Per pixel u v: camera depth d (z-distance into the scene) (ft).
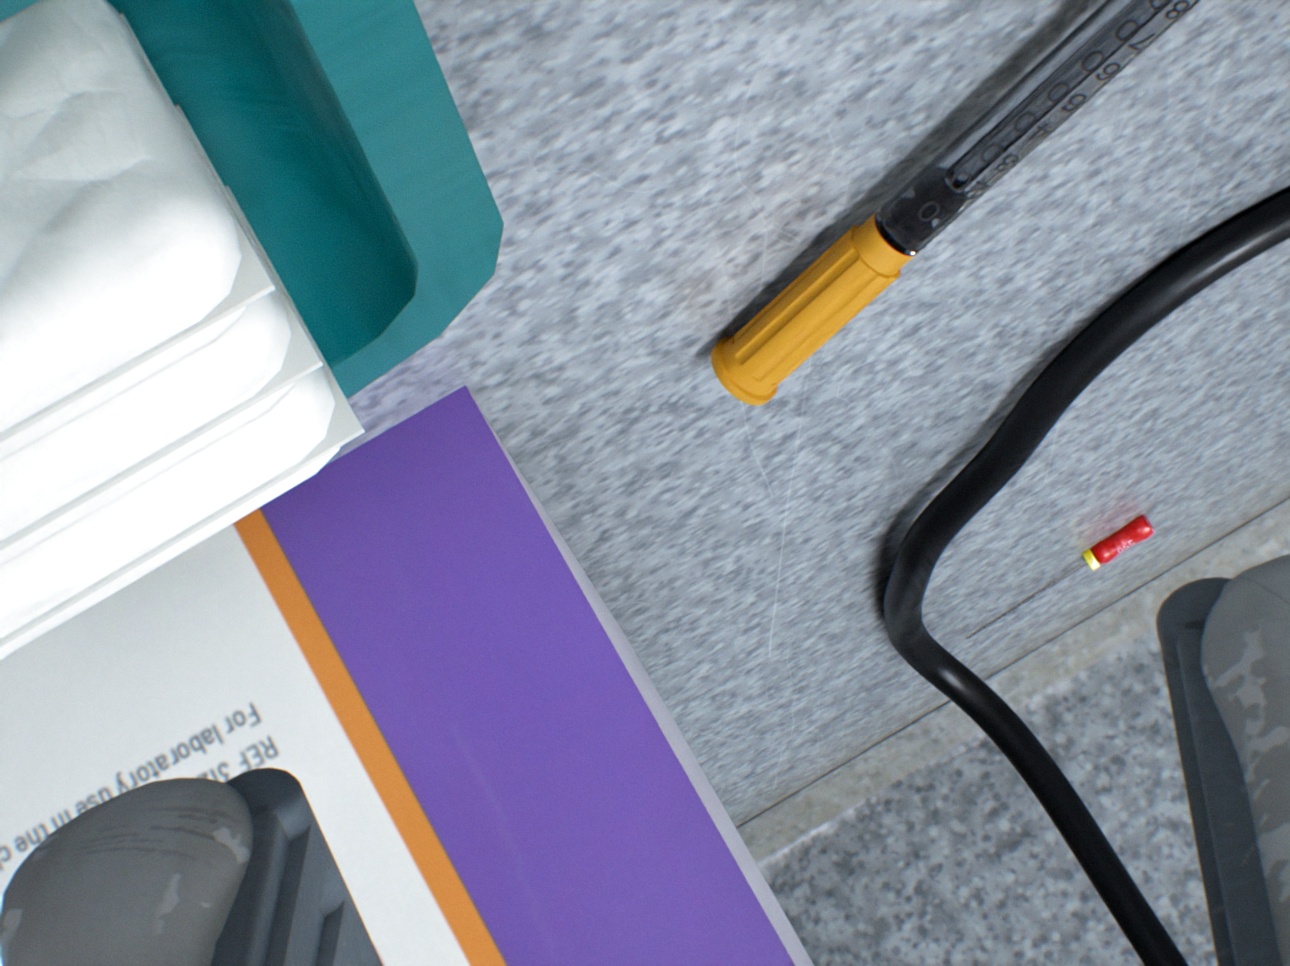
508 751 1.100
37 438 0.745
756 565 1.506
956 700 1.751
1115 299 1.429
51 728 1.122
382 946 1.089
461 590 1.116
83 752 1.119
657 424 1.269
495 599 1.114
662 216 1.092
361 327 0.916
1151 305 1.412
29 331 0.711
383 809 1.101
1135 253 1.387
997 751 1.979
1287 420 1.780
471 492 1.124
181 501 0.820
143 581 1.131
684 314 1.181
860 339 1.303
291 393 0.815
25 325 0.710
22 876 0.478
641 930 1.080
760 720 1.767
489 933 1.086
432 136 0.823
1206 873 0.425
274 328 0.773
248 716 1.115
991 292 1.335
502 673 1.107
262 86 0.833
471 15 0.901
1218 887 0.422
